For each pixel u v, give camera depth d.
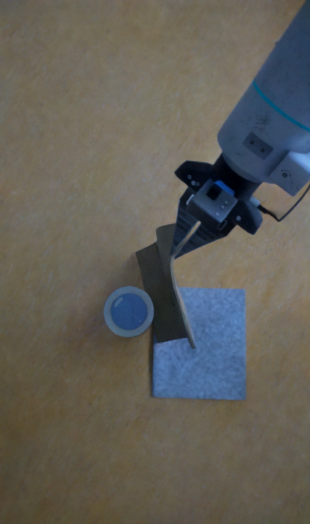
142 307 0.673
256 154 0.401
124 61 0.915
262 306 0.835
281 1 0.938
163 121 0.894
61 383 0.812
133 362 0.818
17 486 0.783
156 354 0.816
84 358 0.819
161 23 0.929
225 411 0.804
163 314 0.805
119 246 0.852
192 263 0.847
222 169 0.448
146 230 0.858
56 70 0.911
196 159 0.881
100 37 0.923
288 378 0.814
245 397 0.804
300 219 0.862
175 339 0.787
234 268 0.846
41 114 0.896
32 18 0.930
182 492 0.782
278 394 0.809
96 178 0.874
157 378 0.809
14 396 0.808
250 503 0.780
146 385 0.811
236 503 0.780
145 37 0.924
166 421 0.801
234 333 0.822
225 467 0.789
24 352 0.820
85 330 0.827
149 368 0.816
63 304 0.834
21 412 0.803
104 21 0.929
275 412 0.804
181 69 0.912
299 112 0.363
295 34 0.344
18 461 0.790
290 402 0.807
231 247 0.853
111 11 0.933
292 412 0.804
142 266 0.837
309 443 0.796
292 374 0.815
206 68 0.913
